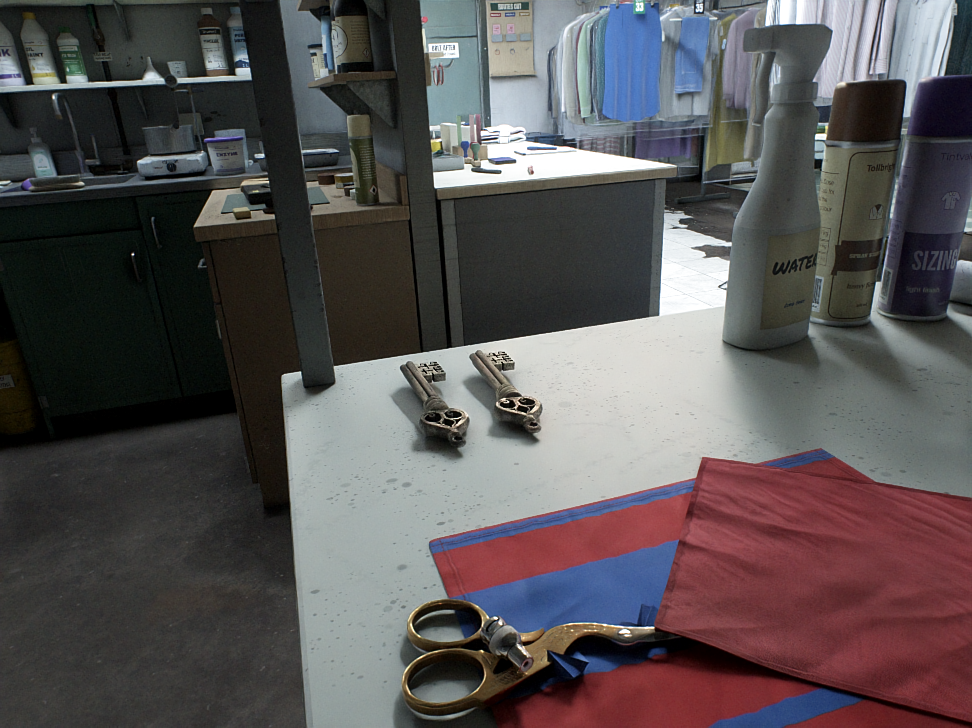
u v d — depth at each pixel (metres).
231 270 1.808
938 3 4.093
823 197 0.685
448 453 0.507
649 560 0.381
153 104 2.764
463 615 0.349
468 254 1.974
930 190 0.665
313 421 0.568
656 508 0.427
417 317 2.060
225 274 1.807
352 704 0.303
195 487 2.211
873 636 0.320
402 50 1.738
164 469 2.331
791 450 0.485
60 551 1.929
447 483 0.468
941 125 0.644
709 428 0.521
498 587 0.367
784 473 0.453
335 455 0.513
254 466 2.023
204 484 2.226
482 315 2.054
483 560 0.389
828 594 0.348
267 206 1.863
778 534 0.395
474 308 2.039
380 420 0.563
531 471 0.477
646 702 0.295
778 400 0.559
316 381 0.633
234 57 2.697
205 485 2.220
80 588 1.775
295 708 1.391
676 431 0.520
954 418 0.516
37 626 1.653
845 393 0.565
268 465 2.032
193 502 2.129
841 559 0.372
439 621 0.347
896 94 0.626
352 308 1.939
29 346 2.431
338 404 0.597
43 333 2.430
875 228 0.670
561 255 2.061
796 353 0.650
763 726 0.281
